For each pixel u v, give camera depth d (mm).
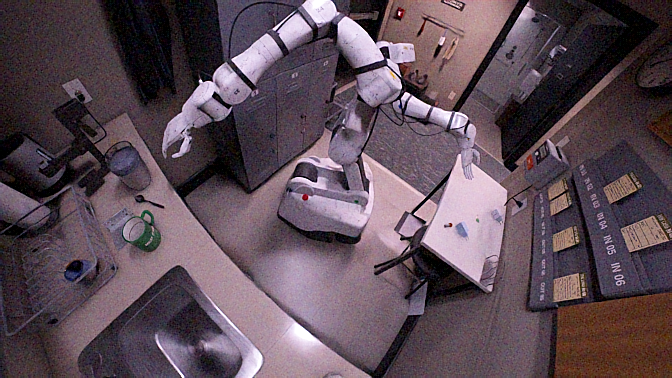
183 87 1029
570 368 269
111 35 564
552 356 336
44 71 434
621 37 1027
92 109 654
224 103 488
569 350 296
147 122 951
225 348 503
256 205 1621
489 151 2695
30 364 222
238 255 1370
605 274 318
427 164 2235
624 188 366
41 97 461
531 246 684
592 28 1433
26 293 309
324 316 1236
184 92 1055
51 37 403
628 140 423
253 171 1447
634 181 343
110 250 461
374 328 1227
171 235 543
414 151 2319
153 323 458
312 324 1193
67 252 412
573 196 581
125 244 483
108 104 709
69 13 410
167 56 831
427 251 1129
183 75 982
